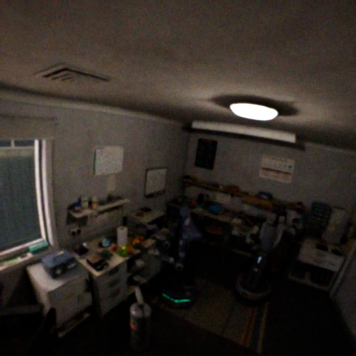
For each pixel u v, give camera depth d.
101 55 0.592
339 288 2.469
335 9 0.281
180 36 0.439
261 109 1.081
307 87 0.628
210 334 1.957
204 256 3.666
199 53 0.538
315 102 0.782
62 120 1.692
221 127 2.727
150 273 2.686
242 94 0.965
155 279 2.865
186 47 0.505
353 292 2.134
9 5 0.370
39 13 0.373
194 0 0.296
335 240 2.891
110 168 2.433
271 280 3.030
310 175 2.999
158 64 0.678
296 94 0.745
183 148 3.976
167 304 2.382
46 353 1.076
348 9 0.281
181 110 1.986
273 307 2.407
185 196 4.314
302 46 0.382
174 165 3.822
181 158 4.000
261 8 0.293
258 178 3.481
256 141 3.392
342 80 0.504
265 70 0.575
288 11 0.291
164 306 2.339
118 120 2.346
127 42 0.491
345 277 2.404
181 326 2.046
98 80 0.895
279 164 3.250
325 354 1.795
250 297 2.383
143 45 0.510
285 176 3.227
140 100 1.585
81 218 2.182
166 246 2.519
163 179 3.573
